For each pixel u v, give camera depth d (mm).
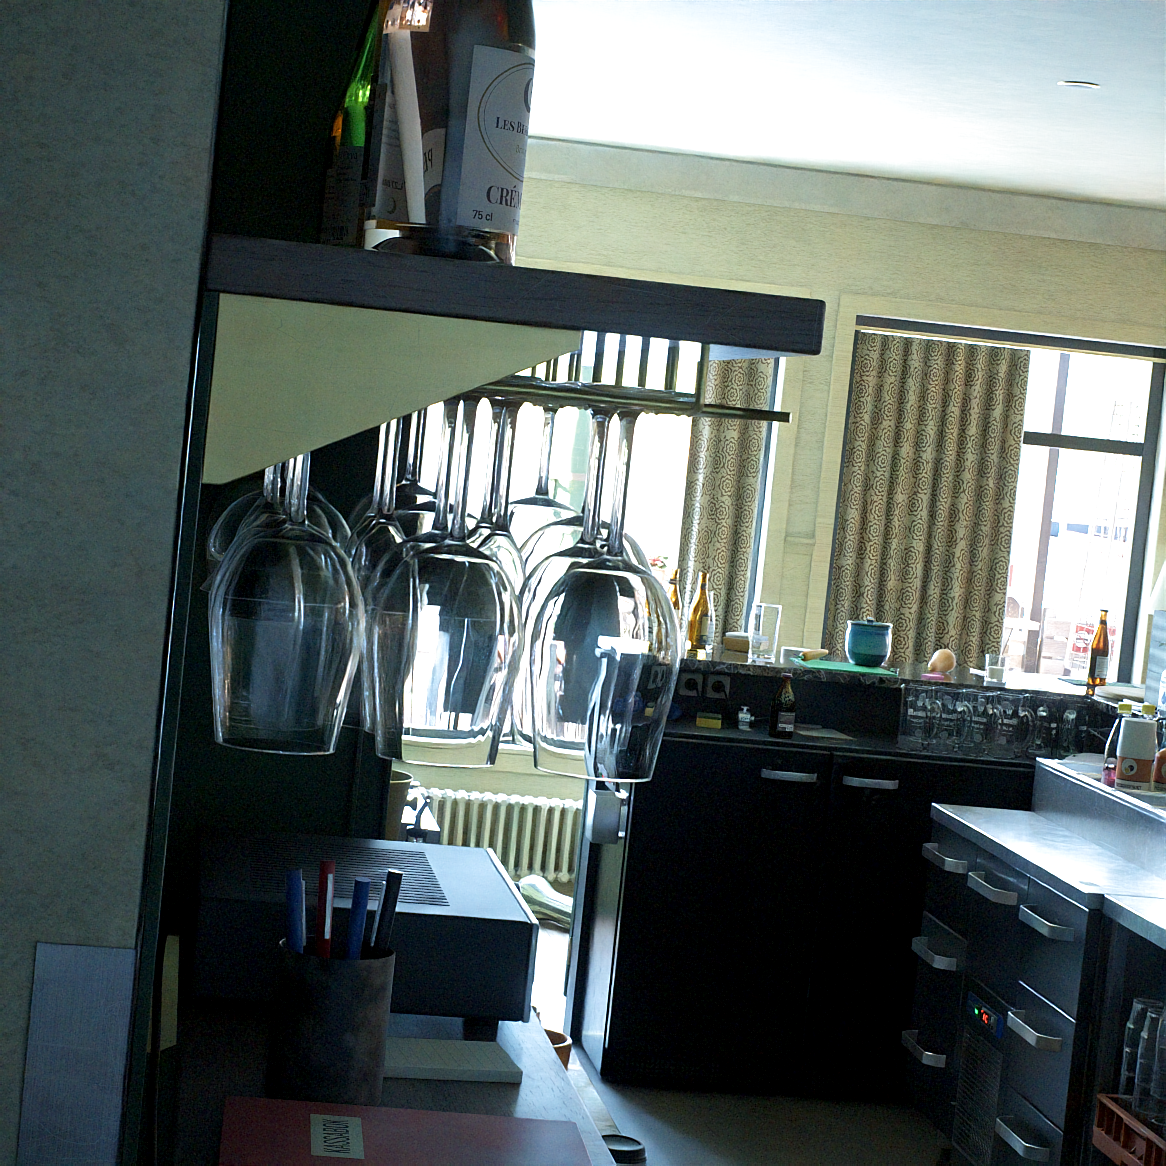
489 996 1966
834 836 7673
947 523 10605
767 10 6603
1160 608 10390
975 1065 6587
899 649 10602
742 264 10362
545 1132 1645
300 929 1711
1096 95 7492
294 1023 1699
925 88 7706
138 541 1427
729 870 7640
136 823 1436
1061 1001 6017
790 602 10468
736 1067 7701
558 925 10006
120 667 1430
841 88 7891
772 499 10427
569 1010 8190
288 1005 1702
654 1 6643
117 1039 1441
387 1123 1628
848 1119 7557
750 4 6538
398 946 1955
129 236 1416
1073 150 8824
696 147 9923
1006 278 10501
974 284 10486
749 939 7661
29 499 1418
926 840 7709
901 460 10536
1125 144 8524
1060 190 10120
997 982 6479
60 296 1413
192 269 1421
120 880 1437
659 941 7627
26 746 1426
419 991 1959
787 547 10446
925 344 10544
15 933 1432
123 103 1411
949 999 6849
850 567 10516
